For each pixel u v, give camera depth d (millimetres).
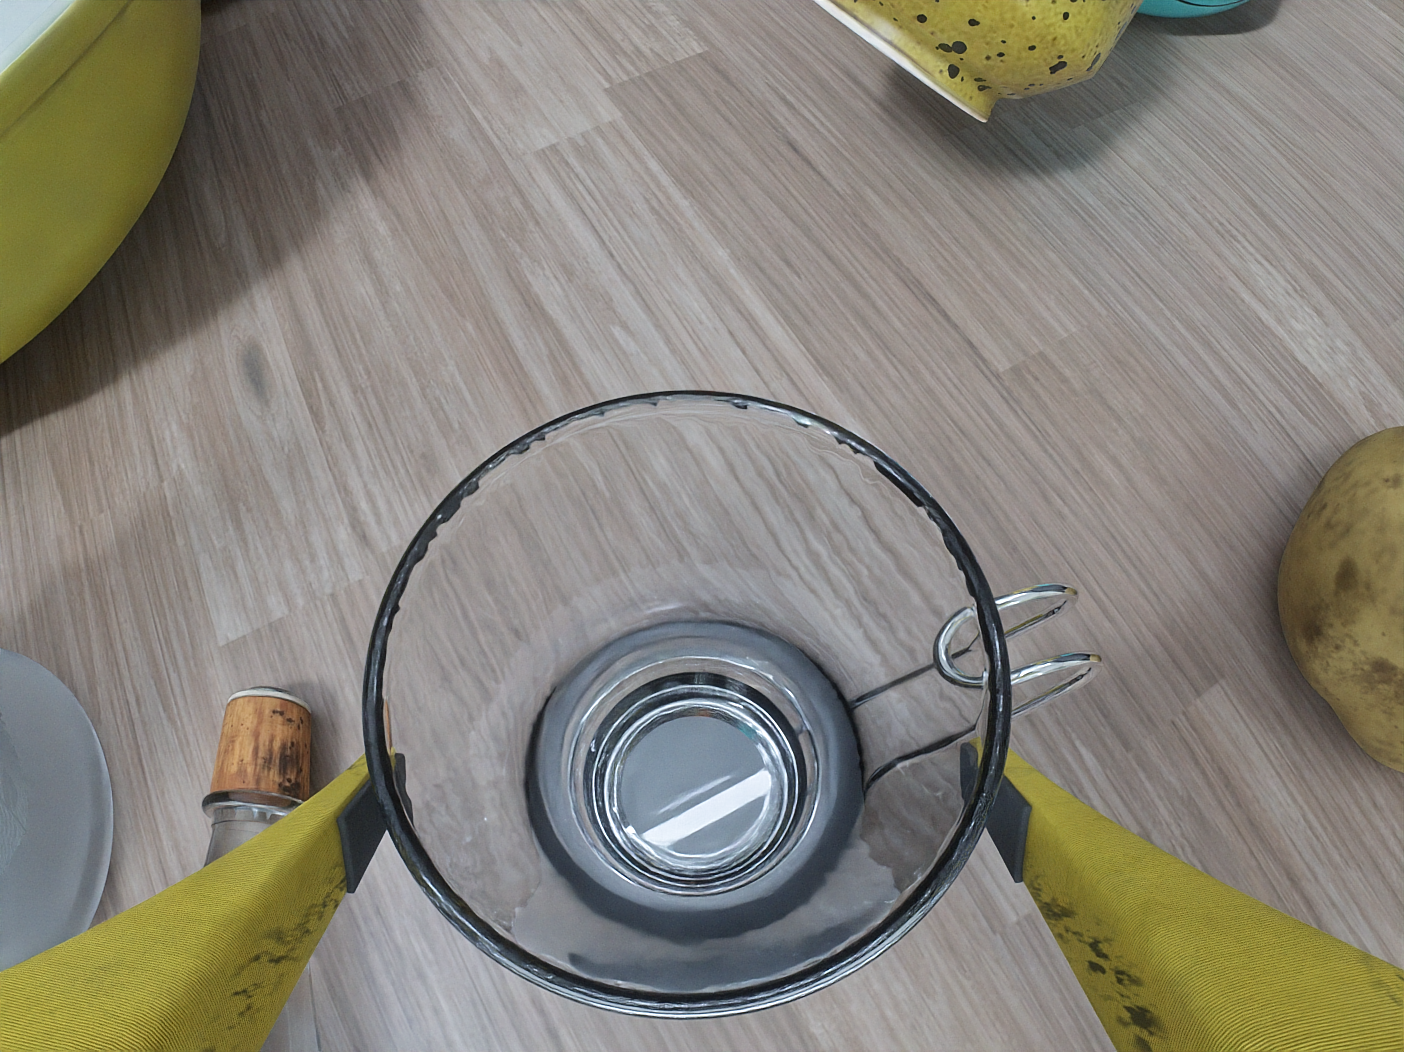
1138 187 277
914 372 249
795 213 281
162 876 197
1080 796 189
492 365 262
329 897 102
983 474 232
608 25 338
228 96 341
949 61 203
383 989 182
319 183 308
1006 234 271
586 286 274
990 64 198
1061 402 240
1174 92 299
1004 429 238
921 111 300
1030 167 284
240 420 261
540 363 261
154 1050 62
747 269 272
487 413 255
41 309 236
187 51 253
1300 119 290
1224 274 257
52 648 229
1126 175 280
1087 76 205
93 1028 61
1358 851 171
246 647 226
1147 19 322
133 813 205
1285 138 285
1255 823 179
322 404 261
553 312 270
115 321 287
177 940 76
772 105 307
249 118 332
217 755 193
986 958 174
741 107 308
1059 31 185
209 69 352
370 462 250
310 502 245
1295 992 57
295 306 281
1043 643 208
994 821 112
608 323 266
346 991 182
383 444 253
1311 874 171
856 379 249
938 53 202
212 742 214
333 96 332
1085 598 212
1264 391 235
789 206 283
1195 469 226
